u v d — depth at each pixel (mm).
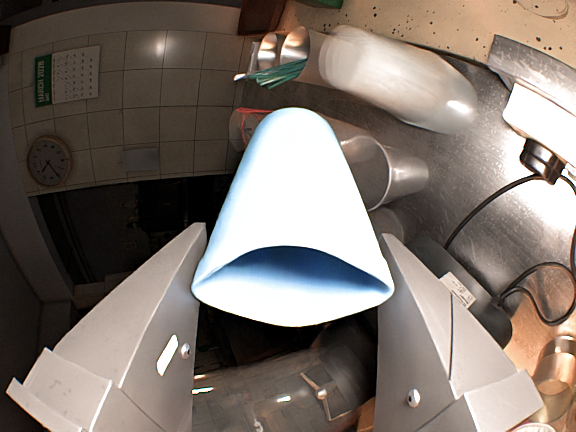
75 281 2846
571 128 90
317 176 83
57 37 573
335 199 81
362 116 433
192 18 881
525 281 212
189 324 84
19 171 799
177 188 3307
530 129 124
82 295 1481
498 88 211
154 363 55
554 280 174
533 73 91
